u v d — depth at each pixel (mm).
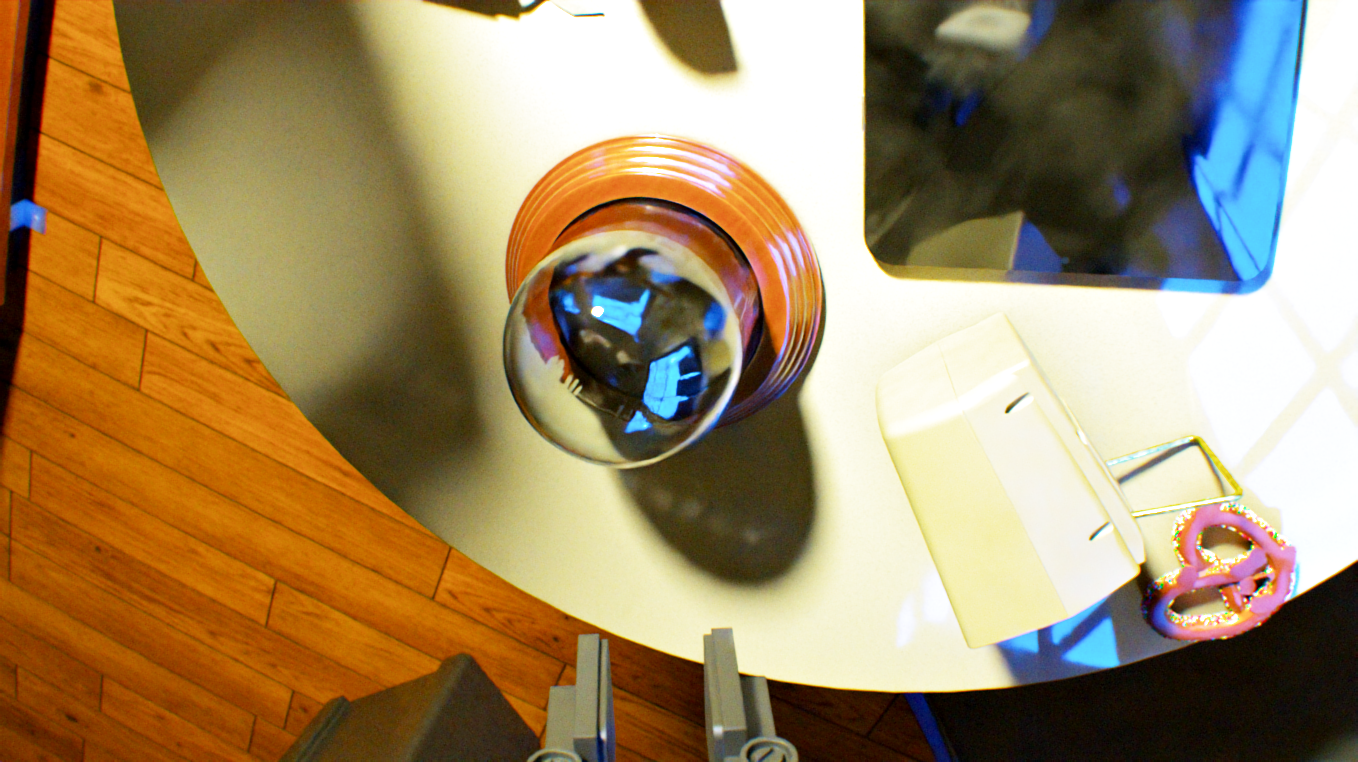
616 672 1695
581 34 501
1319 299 477
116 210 1515
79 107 1451
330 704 1855
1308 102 440
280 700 1917
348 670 1836
